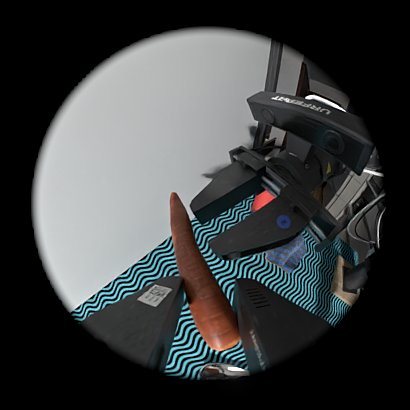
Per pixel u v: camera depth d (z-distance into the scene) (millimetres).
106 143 115
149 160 181
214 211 131
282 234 83
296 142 94
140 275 261
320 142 67
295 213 88
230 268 293
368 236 527
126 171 160
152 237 285
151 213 245
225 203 130
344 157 53
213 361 135
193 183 298
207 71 143
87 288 173
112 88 80
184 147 219
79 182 108
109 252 198
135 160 162
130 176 169
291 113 73
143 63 81
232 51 134
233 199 131
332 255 298
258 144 412
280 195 101
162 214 273
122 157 144
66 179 92
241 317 55
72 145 81
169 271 278
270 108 89
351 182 1009
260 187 139
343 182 1112
